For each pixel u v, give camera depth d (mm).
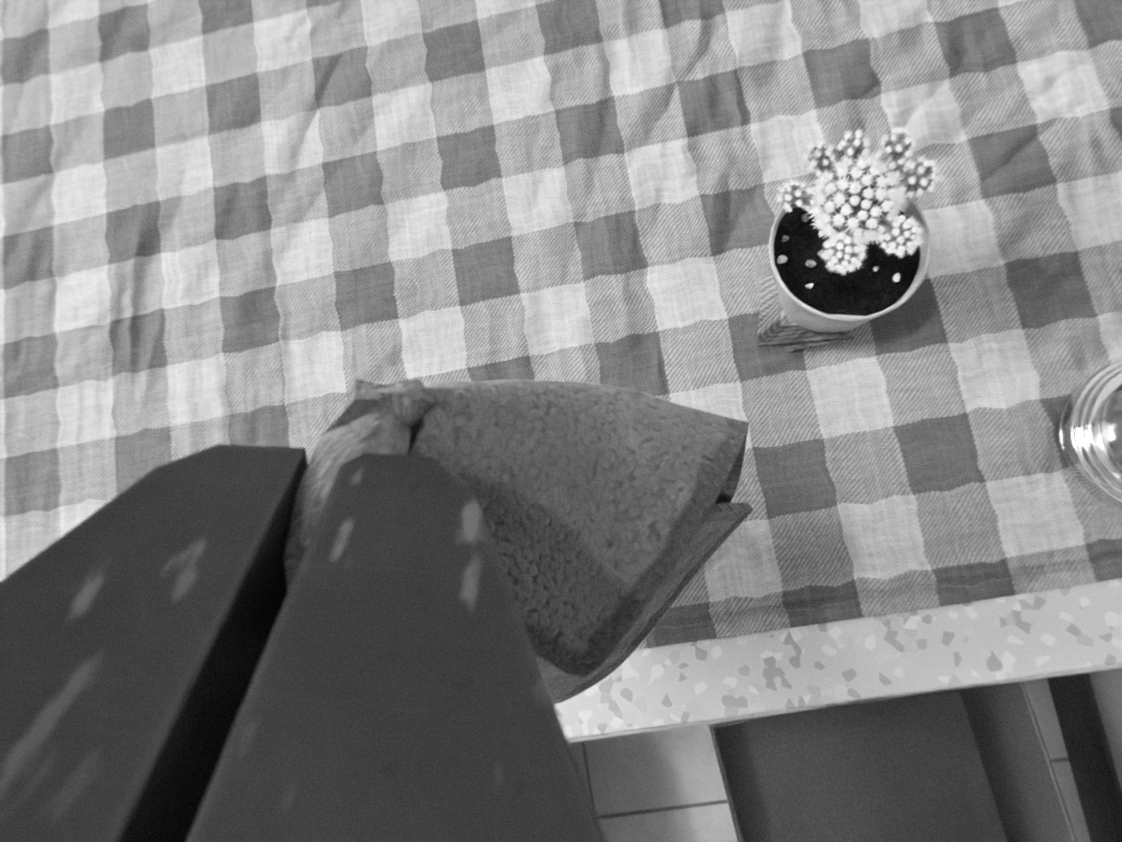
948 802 942
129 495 84
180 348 367
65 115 401
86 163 393
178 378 364
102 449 363
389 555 79
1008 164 326
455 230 357
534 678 68
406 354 350
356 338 355
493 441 104
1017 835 884
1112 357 306
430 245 358
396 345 351
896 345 319
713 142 347
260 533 80
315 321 359
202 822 56
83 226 387
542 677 68
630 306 338
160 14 403
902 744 961
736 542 314
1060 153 324
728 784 841
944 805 942
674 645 312
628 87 357
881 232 256
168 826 62
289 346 359
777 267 285
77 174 393
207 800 57
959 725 955
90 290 380
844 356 322
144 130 392
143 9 406
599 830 58
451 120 368
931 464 309
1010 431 307
